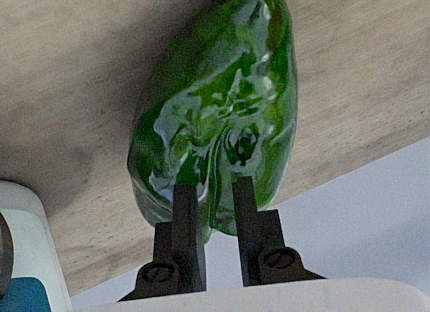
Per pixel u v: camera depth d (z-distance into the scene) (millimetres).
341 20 314
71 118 301
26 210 314
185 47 255
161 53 287
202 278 223
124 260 445
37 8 242
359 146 432
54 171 330
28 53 259
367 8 314
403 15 329
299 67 333
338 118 391
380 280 169
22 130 295
